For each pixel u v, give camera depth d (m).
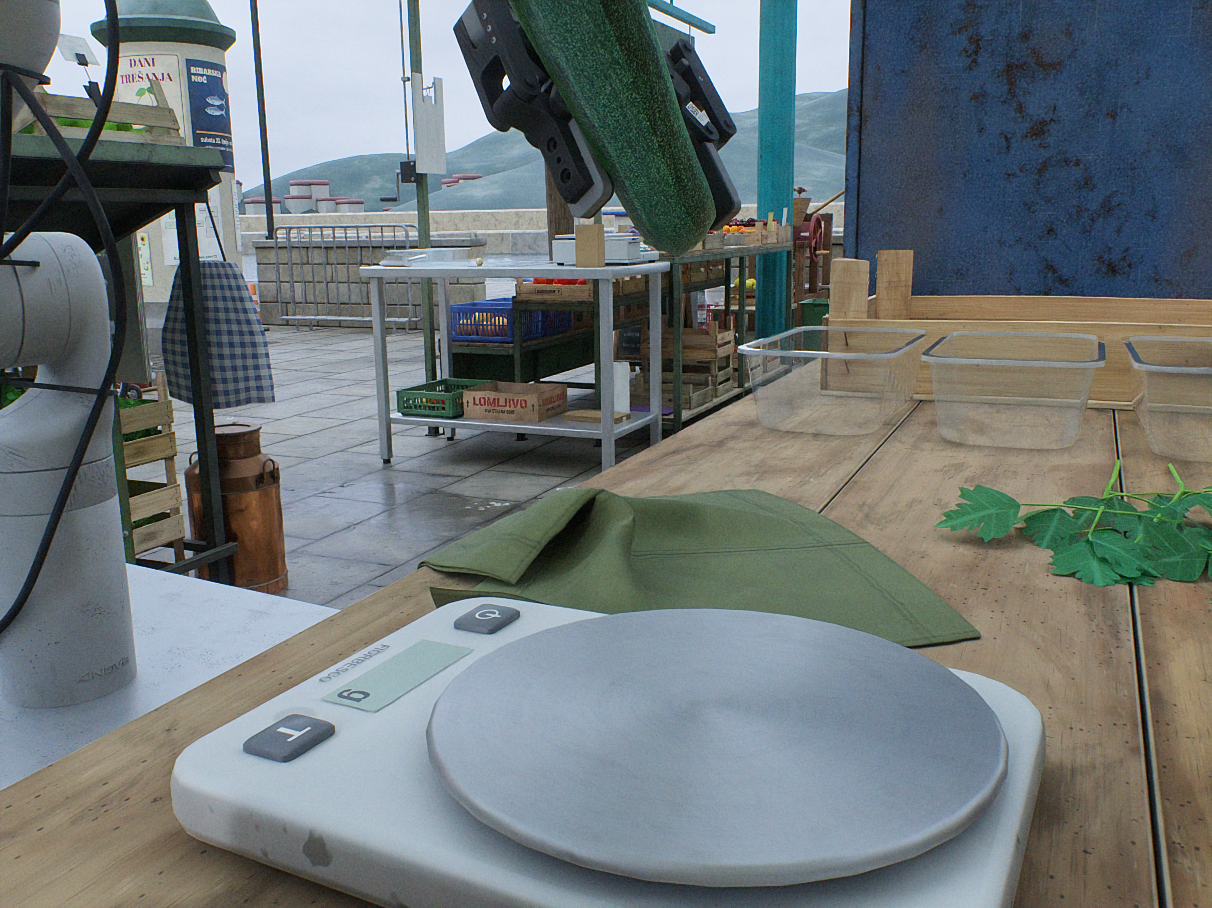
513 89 0.443
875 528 0.551
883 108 1.254
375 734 0.290
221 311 2.812
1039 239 1.214
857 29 1.251
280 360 8.315
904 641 0.399
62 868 0.269
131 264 2.902
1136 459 0.695
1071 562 0.479
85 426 0.743
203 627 0.918
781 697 0.285
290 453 4.922
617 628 0.335
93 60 2.480
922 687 0.290
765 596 0.448
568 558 0.490
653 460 0.715
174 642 0.886
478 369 5.553
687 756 0.255
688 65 0.538
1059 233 1.205
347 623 0.432
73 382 0.761
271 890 0.259
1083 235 1.195
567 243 4.307
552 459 4.711
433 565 0.498
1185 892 0.253
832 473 0.671
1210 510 0.544
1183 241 1.157
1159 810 0.288
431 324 5.175
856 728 0.267
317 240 10.763
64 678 0.767
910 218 1.266
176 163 2.525
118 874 0.267
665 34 7.686
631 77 0.405
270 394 2.799
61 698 0.769
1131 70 1.146
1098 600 0.444
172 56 8.417
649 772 0.248
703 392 5.143
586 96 0.408
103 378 0.758
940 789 0.238
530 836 0.225
